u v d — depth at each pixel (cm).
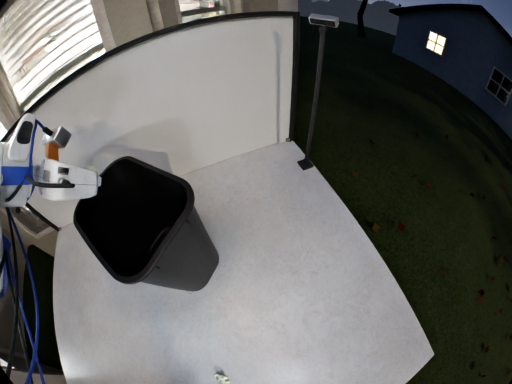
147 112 60.5
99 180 25.6
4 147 7.2
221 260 65.0
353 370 36.9
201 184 87.3
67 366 25.1
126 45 38.0
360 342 43.0
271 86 74.8
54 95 33.7
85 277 56.7
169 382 35.4
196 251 44.1
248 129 88.1
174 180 39.2
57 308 43.0
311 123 71.3
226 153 93.7
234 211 77.6
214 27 47.5
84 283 54.8
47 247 88.6
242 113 80.0
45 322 73.8
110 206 47.3
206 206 79.7
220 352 44.6
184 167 88.7
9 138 26.3
